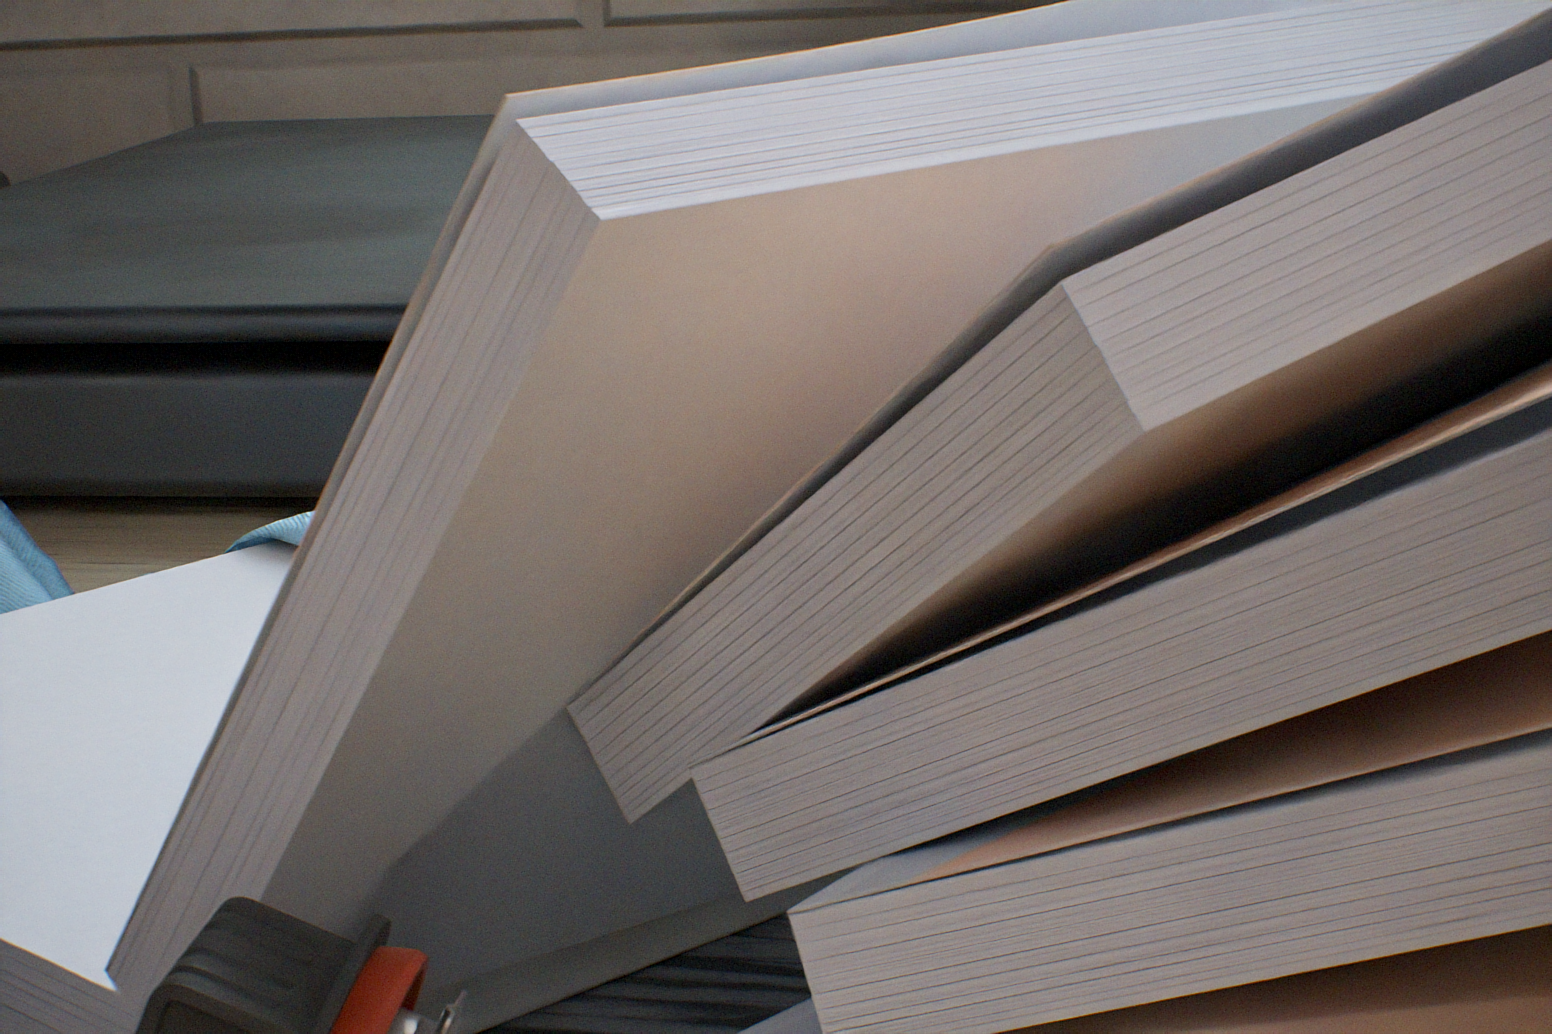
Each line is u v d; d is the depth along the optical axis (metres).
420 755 0.372
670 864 0.420
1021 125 0.361
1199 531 0.347
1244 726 0.303
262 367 0.678
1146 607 0.307
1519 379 0.350
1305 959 0.306
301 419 0.676
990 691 0.322
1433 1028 0.301
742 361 0.356
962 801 0.328
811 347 0.361
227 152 0.858
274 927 0.346
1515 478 0.279
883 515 0.323
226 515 0.689
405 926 0.395
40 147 1.053
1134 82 0.374
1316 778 0.305
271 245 0.730
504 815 0.390
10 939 0.410
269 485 0.681
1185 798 0.316
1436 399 0.394
